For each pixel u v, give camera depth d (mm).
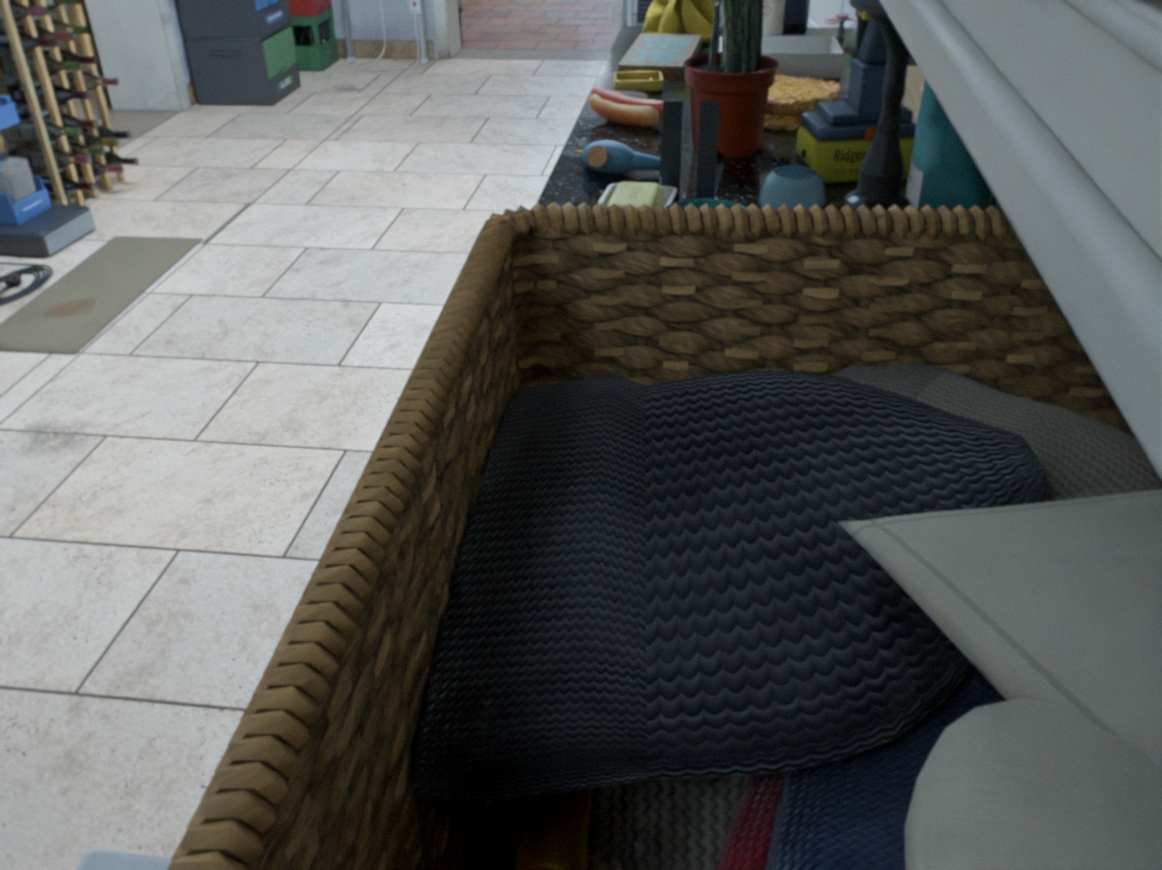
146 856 545
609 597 339
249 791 198
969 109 296
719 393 438
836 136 1205
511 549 363
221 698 1782
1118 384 176
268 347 2887
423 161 4266
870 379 456
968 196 974
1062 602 263
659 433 422
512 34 6343
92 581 2051
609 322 479
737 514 367
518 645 327
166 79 4921
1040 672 239
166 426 2541
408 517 294
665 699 310
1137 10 196
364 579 254
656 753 298
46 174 3721
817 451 387
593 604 334
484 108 4935
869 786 287
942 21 357
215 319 3044
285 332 2964
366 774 264
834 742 288
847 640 311
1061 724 218
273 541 2148
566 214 454
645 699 312
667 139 1174
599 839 380
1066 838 183
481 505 388
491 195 3904
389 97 5140
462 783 299
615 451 404
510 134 4566
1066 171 222
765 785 308
